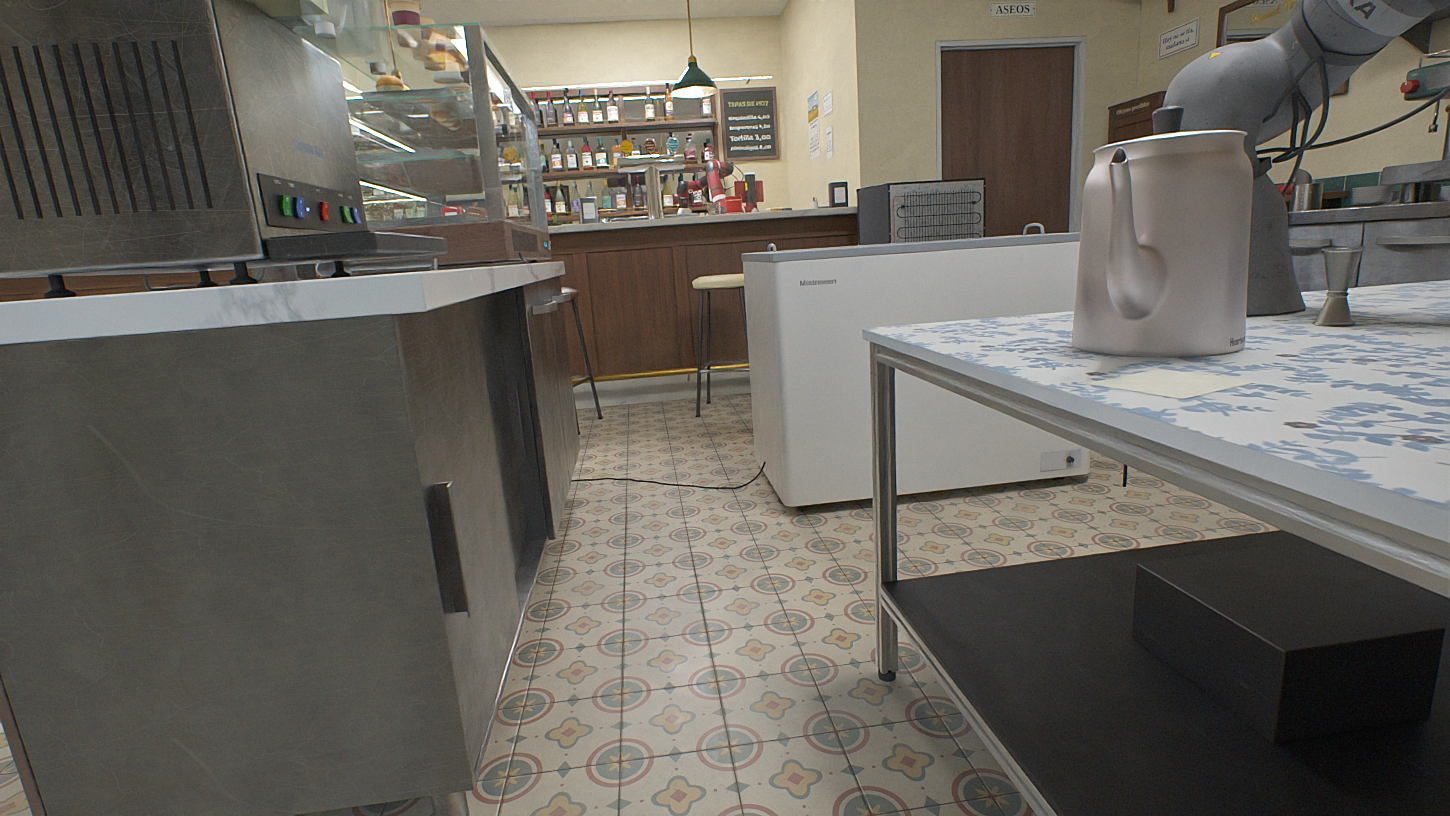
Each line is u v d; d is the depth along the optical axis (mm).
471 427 1185
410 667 944
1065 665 1055
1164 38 4091
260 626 908
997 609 1227
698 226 4082
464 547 1072
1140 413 593
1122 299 791
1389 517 398
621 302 4135
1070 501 2265
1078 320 917
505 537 1367
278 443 862
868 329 1278
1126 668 1037
